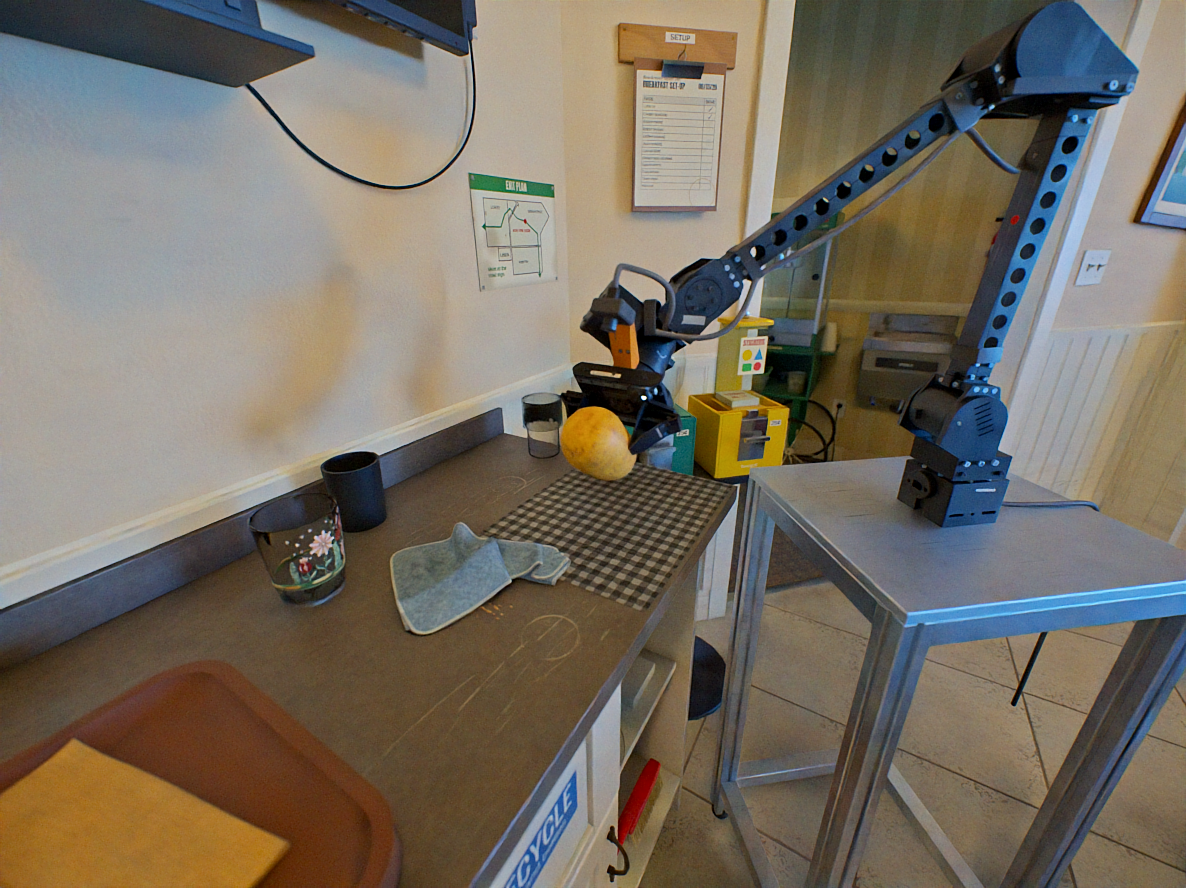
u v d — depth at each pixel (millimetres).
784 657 1582
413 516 741
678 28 1072
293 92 620
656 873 1041
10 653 477
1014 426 1760
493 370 1043
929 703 1414
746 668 963
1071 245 1529
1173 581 539
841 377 2849
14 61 428
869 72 2351
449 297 902
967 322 605
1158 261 1659
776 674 1520
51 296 472
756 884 927
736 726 1031
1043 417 1795
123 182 501
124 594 546
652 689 936
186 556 591
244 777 349
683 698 1022
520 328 1096
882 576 557
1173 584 537
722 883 1022
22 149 441
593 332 561
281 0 591
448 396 944
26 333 463
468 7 796
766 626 1713
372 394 798
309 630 520
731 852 1074
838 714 1386
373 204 741
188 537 590
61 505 505
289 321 666
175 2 389
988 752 1275
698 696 1423
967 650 1595
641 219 1212
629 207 1195
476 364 995
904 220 2461
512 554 613
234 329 611
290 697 441
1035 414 1779
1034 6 2011
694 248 1269
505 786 364
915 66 2259
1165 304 1739
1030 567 567
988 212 2285
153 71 506
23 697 446
